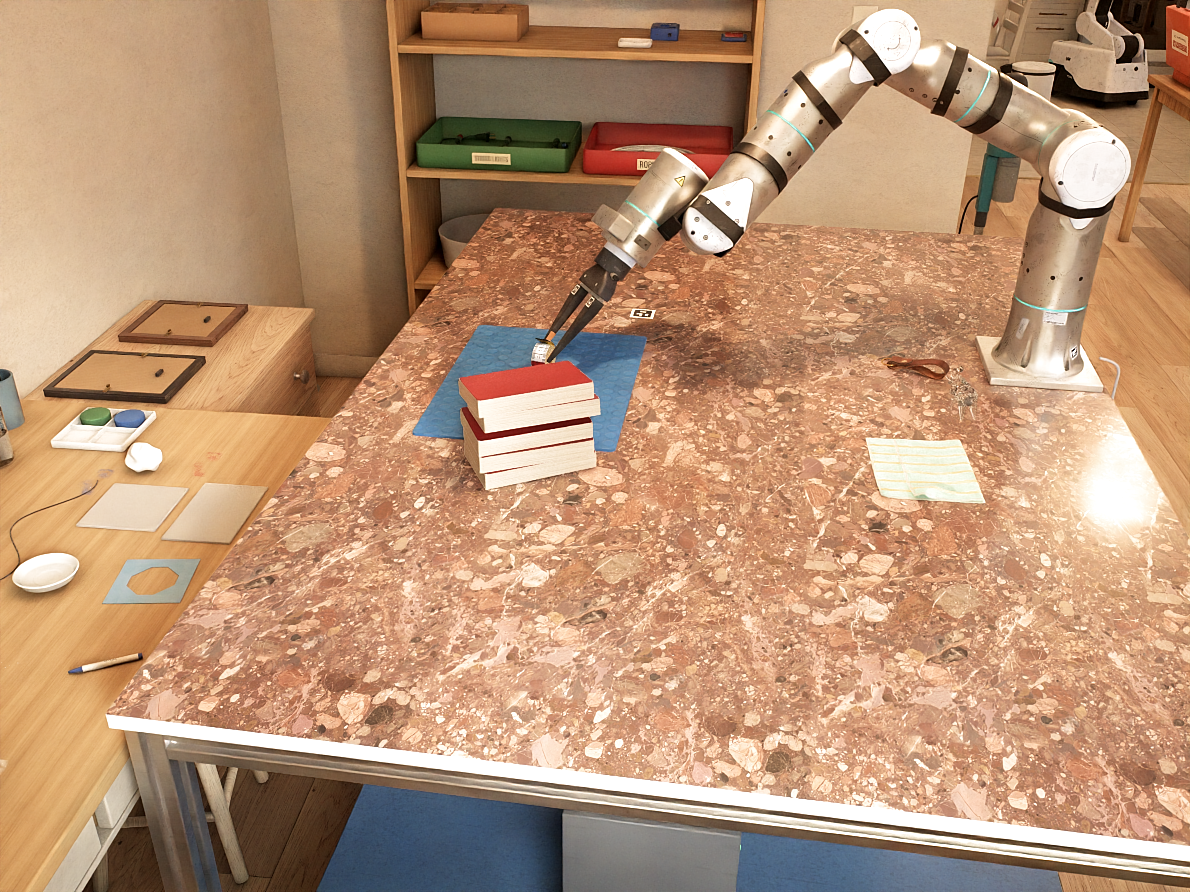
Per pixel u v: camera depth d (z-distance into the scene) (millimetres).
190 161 2981
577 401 1665
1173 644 1373
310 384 2769
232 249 3280
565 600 1439
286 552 1527
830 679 1311
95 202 2532
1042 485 1701
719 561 1518
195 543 1754
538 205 3641
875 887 1824
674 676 1313
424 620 1400
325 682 1298
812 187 3518
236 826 2224
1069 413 1910
